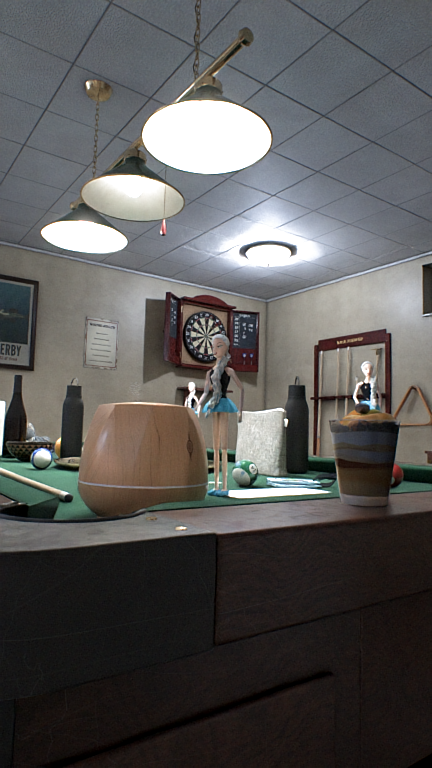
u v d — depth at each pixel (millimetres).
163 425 610
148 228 3366
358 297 4145
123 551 318
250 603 372
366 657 464
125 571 318
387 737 474
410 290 3753
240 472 1078
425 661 513
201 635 347
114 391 4104
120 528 362
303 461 1473
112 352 4110
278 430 1376
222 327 4694
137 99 2052
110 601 312
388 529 466
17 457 1645
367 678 463
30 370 3719
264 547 383
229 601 362
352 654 454
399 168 2523
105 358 4073
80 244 2120
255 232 3380
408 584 478
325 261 3907
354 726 450
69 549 300
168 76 1914
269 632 384
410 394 3687
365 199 2864
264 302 5074
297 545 402
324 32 1684
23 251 3762
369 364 1530
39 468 1365
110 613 311
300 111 2098
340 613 427
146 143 1326
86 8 1615
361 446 524
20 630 284
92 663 303
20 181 2770
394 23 1639
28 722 297
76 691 314
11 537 323
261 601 378
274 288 4678
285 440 1374
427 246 3541
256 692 391
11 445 1617
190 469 615
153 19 1650
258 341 4787
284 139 2302
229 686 378
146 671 341
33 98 2065
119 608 315
